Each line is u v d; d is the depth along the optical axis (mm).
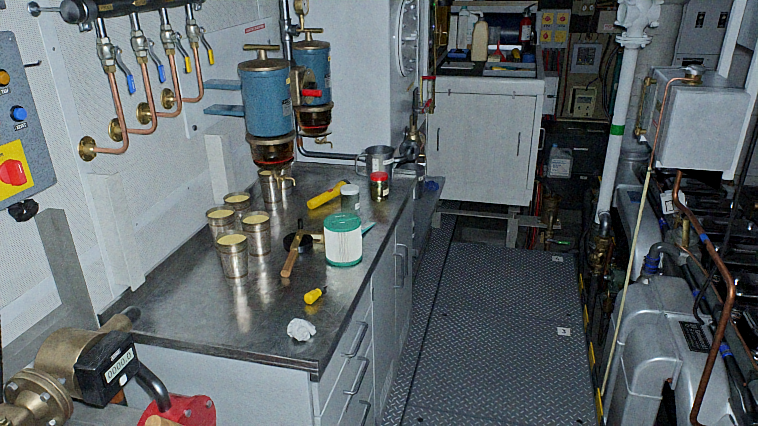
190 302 1442
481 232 4382
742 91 1600
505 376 2384
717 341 1471
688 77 1697
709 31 3877
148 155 1468
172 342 1278
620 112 2447
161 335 1287
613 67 4534
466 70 3304
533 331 2661
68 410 887
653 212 2808
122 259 1339
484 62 3528
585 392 2290
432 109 2930
